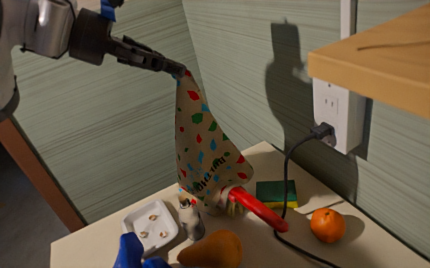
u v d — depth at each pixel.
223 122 1.073
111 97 0.979
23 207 2.064
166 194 0.667
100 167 1.078
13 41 0.358
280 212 0.547
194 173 0.535
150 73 0.998
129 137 1.073
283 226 0.434
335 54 0.182
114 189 1.147
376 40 0.187
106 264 0.541
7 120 0.861
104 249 0.573
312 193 0.567
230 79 0.841
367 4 0.346
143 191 1.211
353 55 0.175
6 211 2.073
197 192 0.553
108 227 0.623
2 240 1.814
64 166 1.018
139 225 0.601
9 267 1.606
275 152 0.701
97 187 1.111
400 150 0.393
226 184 0.548
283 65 0.569
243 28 0.650
